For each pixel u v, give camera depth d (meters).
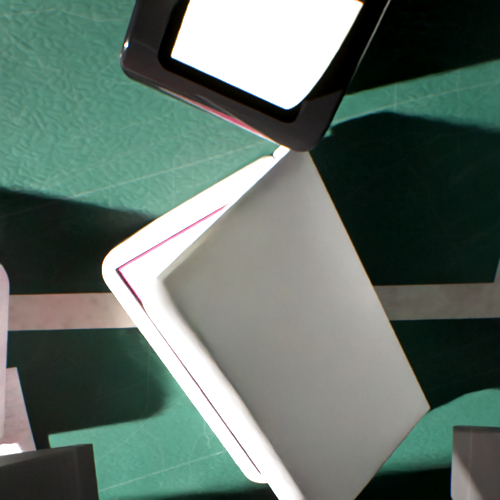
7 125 0.193
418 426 0.261
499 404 0.256
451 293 0.229
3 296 0.211
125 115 0.193
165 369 0.241
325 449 0.215
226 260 0.181
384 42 0.185
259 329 0.191
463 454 0.095
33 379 0.241
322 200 0.195
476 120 0.198
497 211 0.214
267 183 0.185
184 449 0.262
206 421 0.255
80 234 0.212
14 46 0.182
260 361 0.193
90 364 0.239
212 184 0.205
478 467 0.090
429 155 0.203
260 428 0.199
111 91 0.189
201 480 0.271
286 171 0.186
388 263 0.222
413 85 0.192
